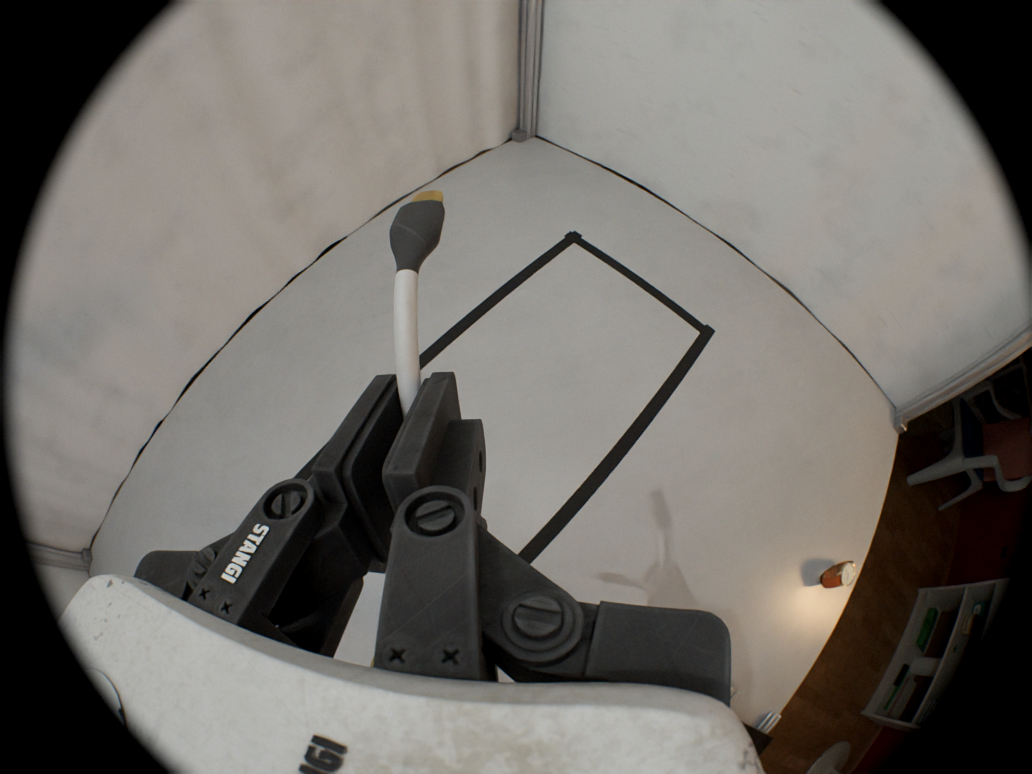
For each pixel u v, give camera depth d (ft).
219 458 1.481
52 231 0.387
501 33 1.616
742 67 1.143
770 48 0.930
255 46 0.743
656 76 1.563
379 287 1.912
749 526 1.434
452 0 1.203
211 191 1.116
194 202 1.071
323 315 1.836
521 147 2.519
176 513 1.323
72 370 0.775
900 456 4.101
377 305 1.862
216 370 1.687
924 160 0.685
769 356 1.805
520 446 1.581
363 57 1.217
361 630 1.223
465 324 1.818
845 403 1.700
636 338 1.813
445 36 1.422
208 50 0.565
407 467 0.185
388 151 1.867
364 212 2.066
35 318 0.439
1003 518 1.884
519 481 1.521
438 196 0.358
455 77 1.739
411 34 1.262
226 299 1.616
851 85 0.755
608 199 2.261
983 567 1.913
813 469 1.538
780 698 1.032
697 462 1.562
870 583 3.269
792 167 1.406
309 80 1.102
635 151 2.155
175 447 1.477
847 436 1.613
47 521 0.638
